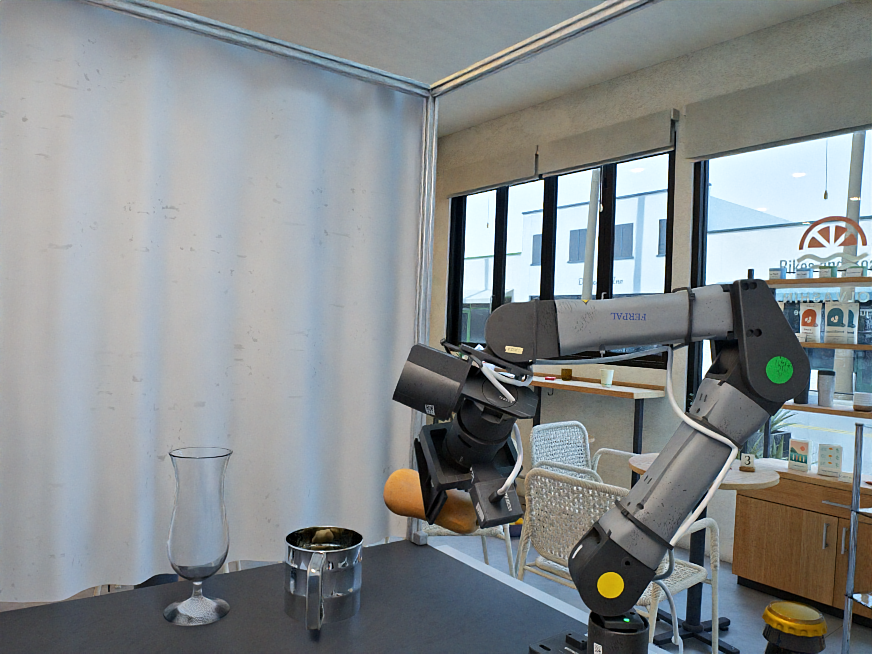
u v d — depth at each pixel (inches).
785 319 23.61
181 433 35.81
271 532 38.52
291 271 38.85
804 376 23.58
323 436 41.30
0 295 30.63
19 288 30.82
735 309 24.17
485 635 30.20
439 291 232.42
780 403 24.19
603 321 24.45
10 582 30.94
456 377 24.55
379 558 39.86
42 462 31.27
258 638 28.92
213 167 36.29
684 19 138.18
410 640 29.43
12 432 30.85
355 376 42.12
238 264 37.80
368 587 35.32
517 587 36.41
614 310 24.46
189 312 35.83
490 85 182.48
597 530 25.77
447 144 231.50
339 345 41.86
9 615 29.53
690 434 24.65
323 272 40.87
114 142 33.56
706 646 102.69
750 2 129.18
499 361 24.47
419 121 44.31
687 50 153.43
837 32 127.36
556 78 175.16
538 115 195.36
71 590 32.09
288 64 38.56
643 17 138.38
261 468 38.43
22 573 31.00
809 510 117.09
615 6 30.82
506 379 24.70
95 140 32.88
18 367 30.86
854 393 114.59
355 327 42.09
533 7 136.55
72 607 30.85
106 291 33.58
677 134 156.87
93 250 33.03
